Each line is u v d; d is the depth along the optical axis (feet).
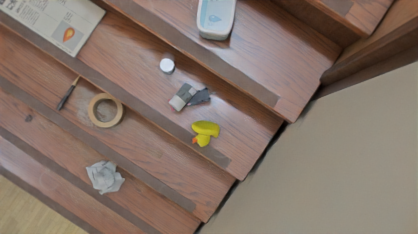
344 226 1.460
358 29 2.826
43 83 4.978
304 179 2.340
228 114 4.241
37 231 7.068
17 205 7.084
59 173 5.656
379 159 1.542
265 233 2.393
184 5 3.549
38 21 4.234
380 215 1.269
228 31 3.226
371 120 1.903
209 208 4.926
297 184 2.414
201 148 4.223
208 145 4.225
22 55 4.990
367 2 2.819
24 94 4.968
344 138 2.119
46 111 4.961
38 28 4.232
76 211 6.362
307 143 2.849
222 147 4.229
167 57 4.262
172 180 4.938
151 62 4.260
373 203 1.363
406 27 1.958
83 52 4.263
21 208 7.082
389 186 1.333
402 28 2.014
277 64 3.532
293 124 3.928
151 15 3.541
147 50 4.264
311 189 2.098
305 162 2.566
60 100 4.971
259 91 3.518
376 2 2.819
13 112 5.691
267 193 3.047
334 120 2.549
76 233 7.068
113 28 4.272
